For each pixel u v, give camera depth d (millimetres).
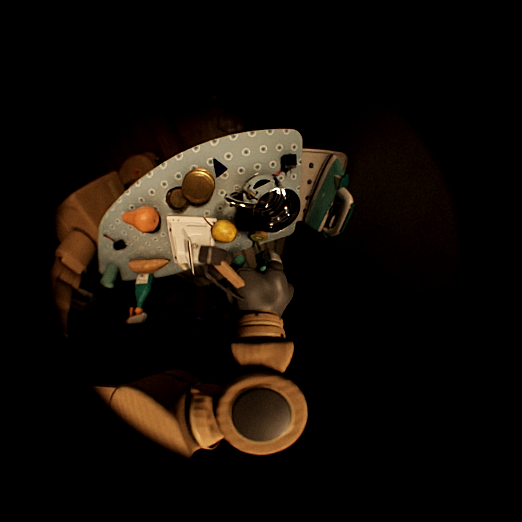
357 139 158
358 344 413
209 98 259
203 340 1713
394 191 147
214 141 138
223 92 245
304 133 330
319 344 1043
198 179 162
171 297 2026
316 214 337
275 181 174
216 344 1912
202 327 2143
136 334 1974
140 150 342
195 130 432
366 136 127
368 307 352
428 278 97
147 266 275
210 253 92
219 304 2075
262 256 197
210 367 1614
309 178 276
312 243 751
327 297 731
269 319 107
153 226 186
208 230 289
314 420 358
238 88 238
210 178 170
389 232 210
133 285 1492
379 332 276
